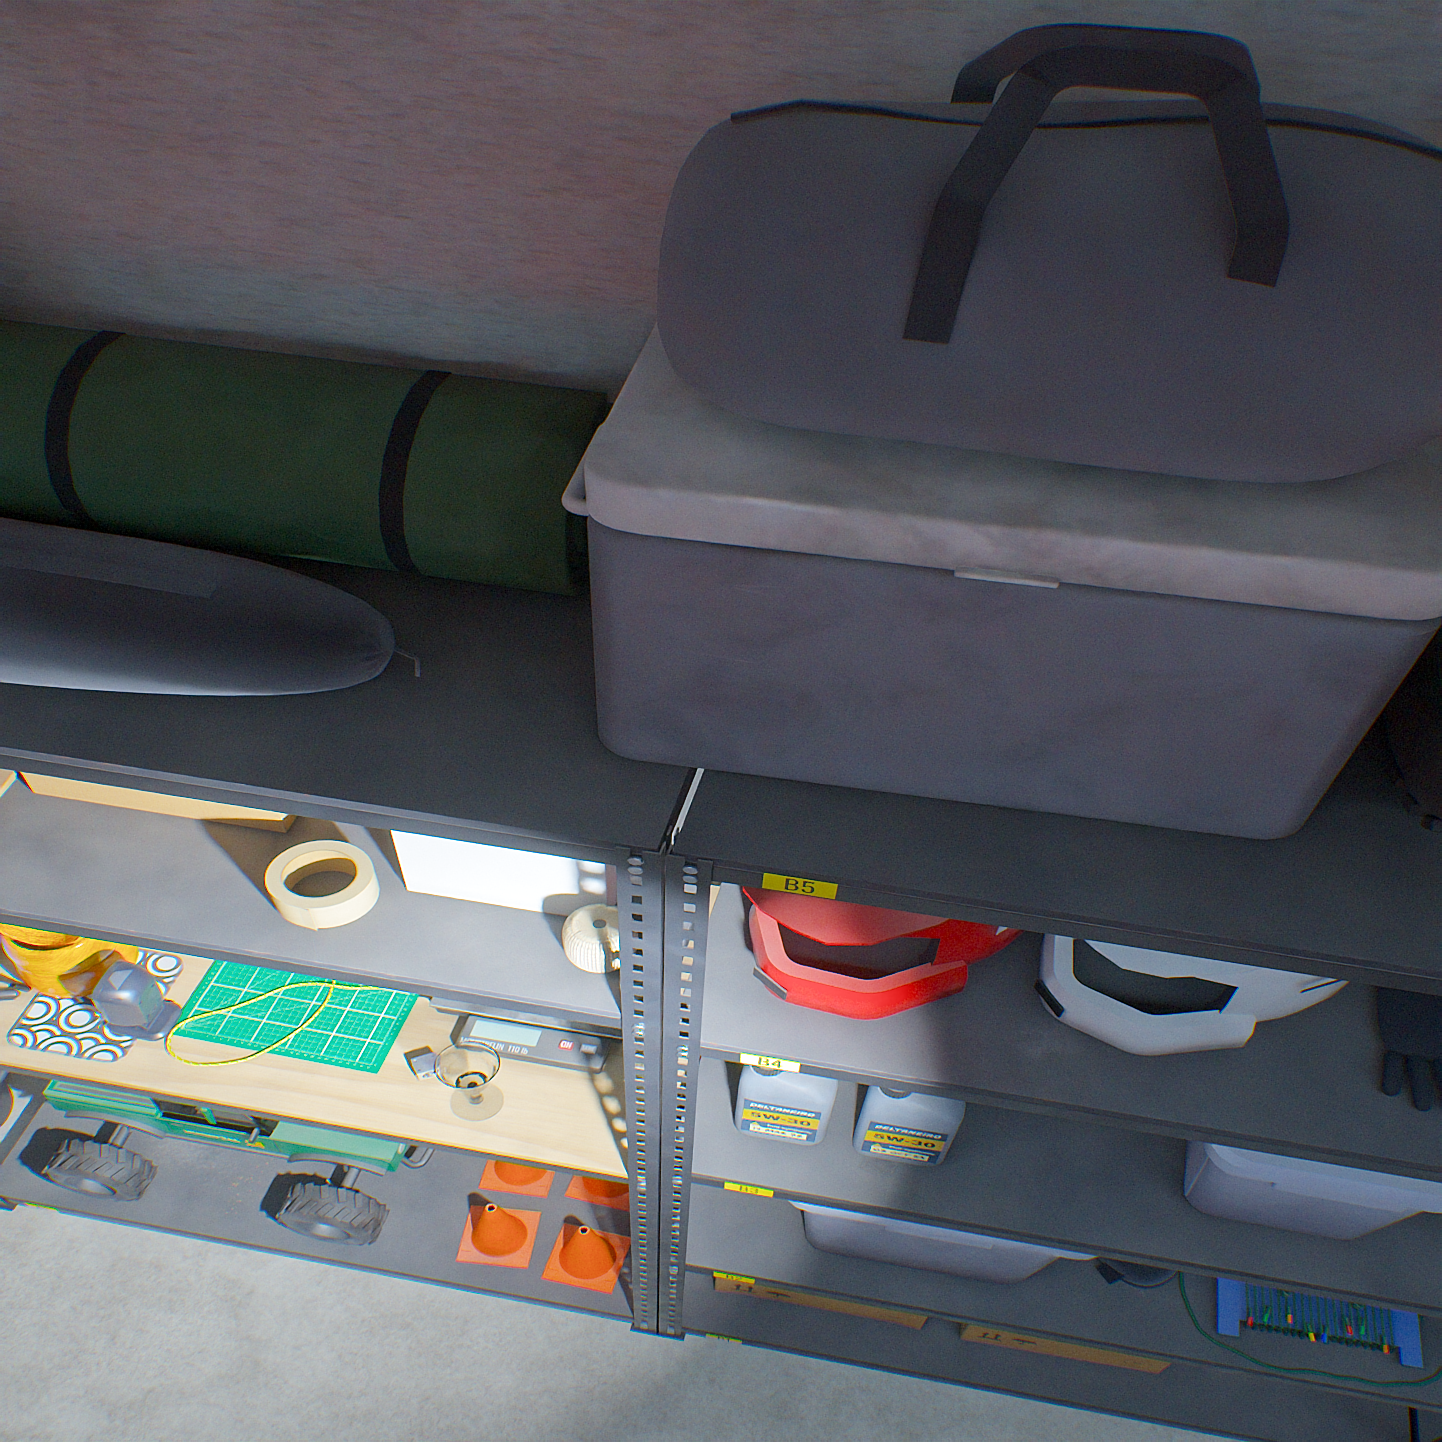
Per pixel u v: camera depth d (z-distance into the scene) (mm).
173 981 2197
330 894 1672
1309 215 900
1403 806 1290
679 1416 2568
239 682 1311
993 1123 2003
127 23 1329
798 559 1099
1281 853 1288
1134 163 927
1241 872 1271
